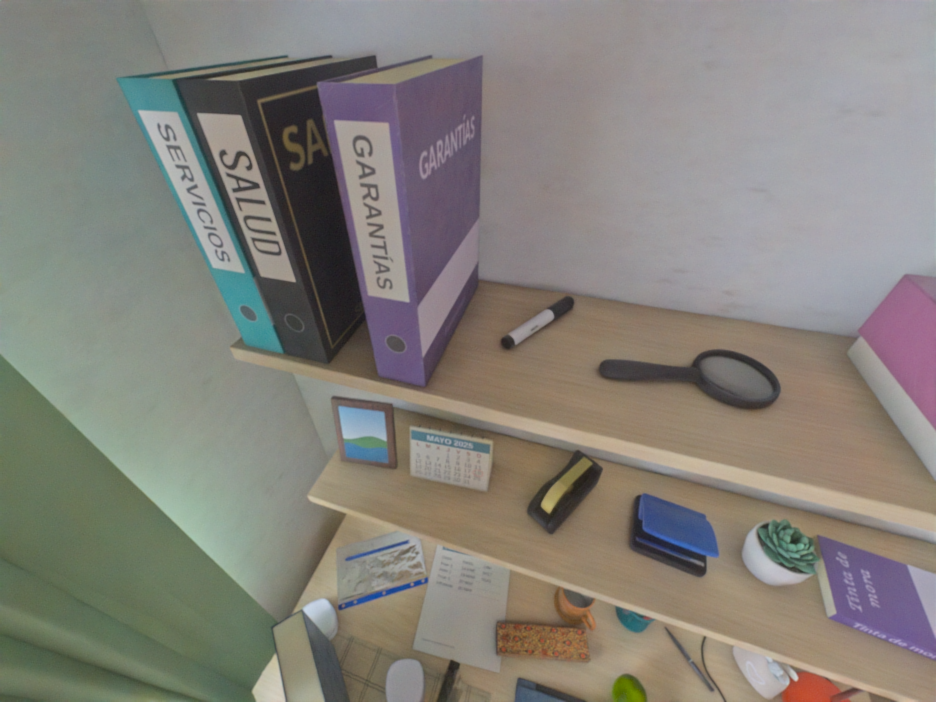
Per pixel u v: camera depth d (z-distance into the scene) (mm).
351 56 480
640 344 492
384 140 281
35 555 412
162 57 557
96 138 501
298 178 366
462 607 1023
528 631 955
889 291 455
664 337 501
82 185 497
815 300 486
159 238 600
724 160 427
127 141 535
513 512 716
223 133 319
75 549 447
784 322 515
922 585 595
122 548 500
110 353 565
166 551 563
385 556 1119
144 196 569
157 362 635
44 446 401
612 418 404
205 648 677
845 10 335
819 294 481
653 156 446
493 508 723
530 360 473
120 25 503
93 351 544
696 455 368
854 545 661
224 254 410
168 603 584
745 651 898
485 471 726
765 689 860
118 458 605
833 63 356
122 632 501
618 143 448
